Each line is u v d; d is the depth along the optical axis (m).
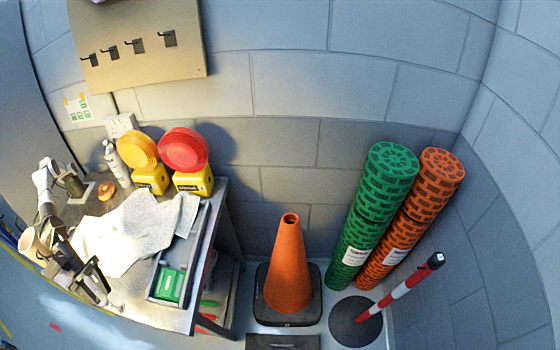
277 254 0.766
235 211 1.058
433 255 0.515
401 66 0.542
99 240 0.602
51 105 0.623
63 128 0.719
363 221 0.768
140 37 0.469
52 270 0.298
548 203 0.283
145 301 0.510
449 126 0.659
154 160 0.698
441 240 0.764
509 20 0.308
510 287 0.362
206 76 0.570
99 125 0.719
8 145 0.413
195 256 0.606
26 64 0.414
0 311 0.633
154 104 0.665
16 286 0.924
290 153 0.797
